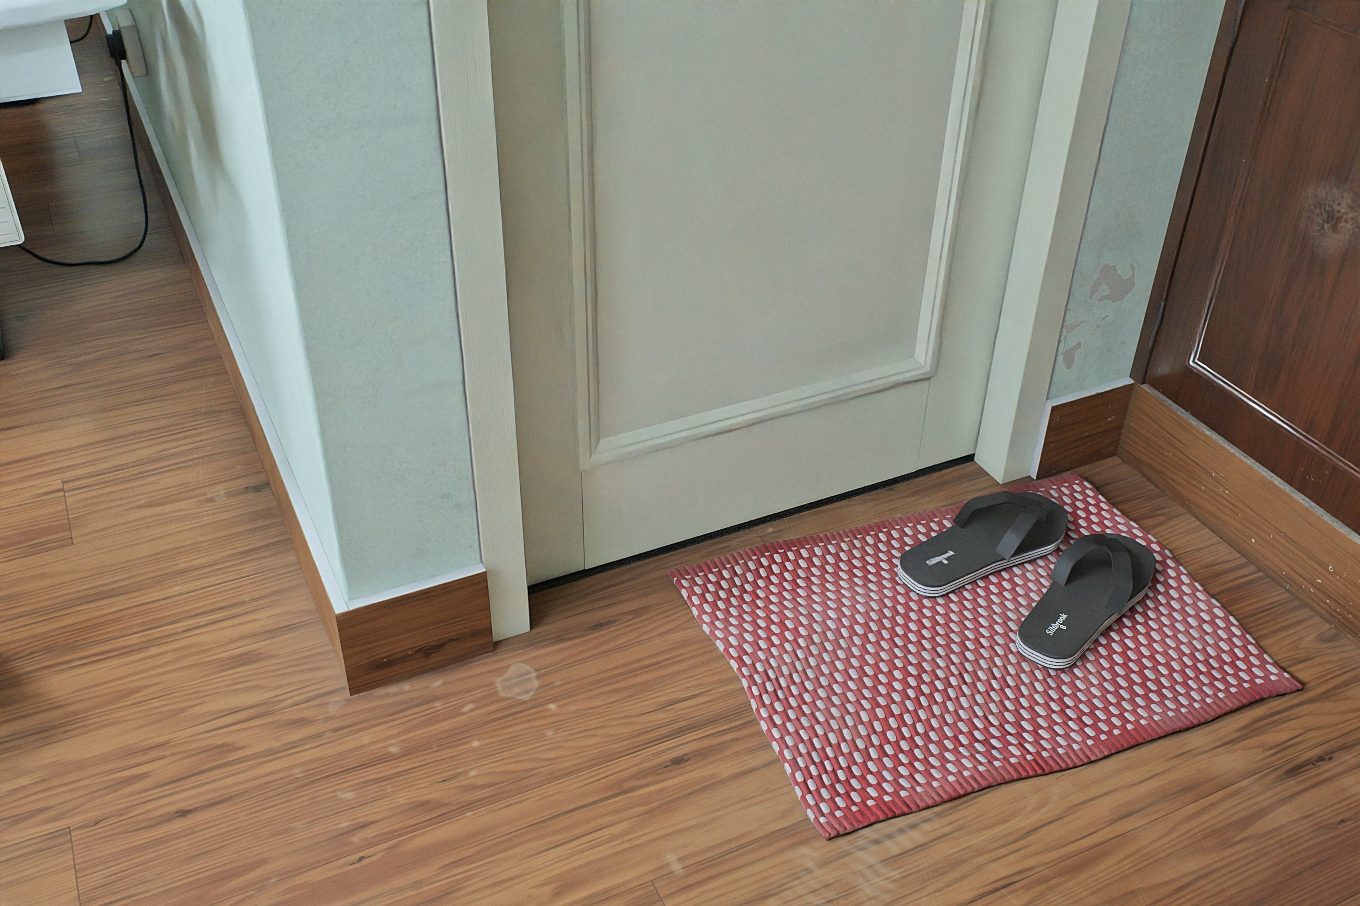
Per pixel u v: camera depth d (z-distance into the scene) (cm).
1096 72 146.6
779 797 135.5
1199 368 167.1
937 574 160.2
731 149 138.8
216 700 145.0
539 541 156.4
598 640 153.7
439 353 128.8
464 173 119.3
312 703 144.9
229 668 149.0
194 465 179.9
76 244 231.8
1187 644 154.2
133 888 125.3
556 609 157.8
